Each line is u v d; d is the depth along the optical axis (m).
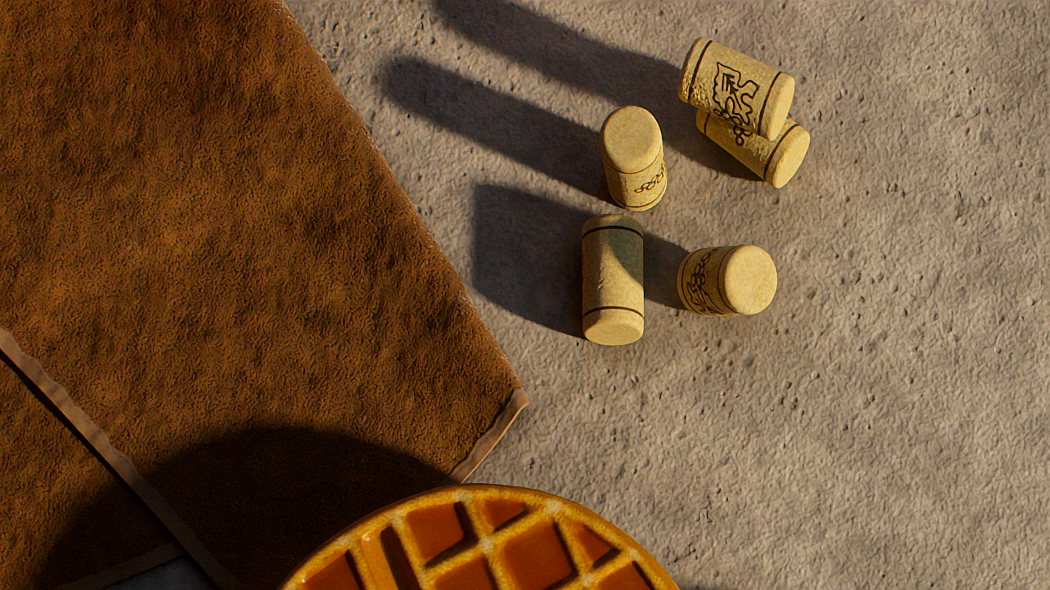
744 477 1.122
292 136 1.141
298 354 1.128
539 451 1.124
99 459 1.118
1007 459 1.125
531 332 1.136
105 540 1.110
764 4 1.173
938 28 1.171
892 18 1.172
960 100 1.163
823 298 1.141
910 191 1.153
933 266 1.145
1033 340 1.138
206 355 1.127
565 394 1.130
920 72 1.166
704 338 1.136
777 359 1.134
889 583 1.112
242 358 1.127
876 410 1.130
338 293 1.135
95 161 1.142
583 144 1.157
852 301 1.141
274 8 1.152
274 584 1.102
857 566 1.113
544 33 1.169
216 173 1.140
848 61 1.167
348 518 1.112
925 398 1.131
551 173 1.153
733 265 1.099
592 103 1.161
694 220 1.149
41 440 1.120
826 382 1.132
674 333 1.137
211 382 1.125
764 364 1.134
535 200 1.150
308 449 1.118
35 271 1.131
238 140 1.140
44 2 1.158
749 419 1.128
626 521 1.117
